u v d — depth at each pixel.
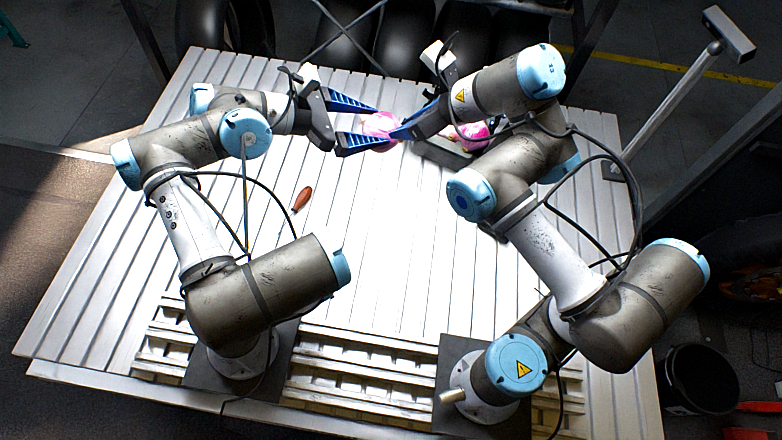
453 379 0.811
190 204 0.506
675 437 1.628
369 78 1.282
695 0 3.120
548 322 0.684
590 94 2.544
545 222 0.494
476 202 0.491
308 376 0.853
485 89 0.550
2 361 1.613
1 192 1.973
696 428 1.648
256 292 0.464
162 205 0.504
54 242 1.867
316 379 0.851
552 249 0.484
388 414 0.799
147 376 0.834
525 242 0.493
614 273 0.503
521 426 0.797
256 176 1.083
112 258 0.963
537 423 0.835
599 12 1.190
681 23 2.964
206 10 1.626
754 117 1.317
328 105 0.749
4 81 2.315
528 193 0.496
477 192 0.482
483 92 0.554
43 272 1.797
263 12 2.046
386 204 1.065
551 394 0.835
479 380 0.703
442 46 0.574
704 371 1.625
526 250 0.496
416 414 0.802
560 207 1.093
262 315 0.469
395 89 1.265
